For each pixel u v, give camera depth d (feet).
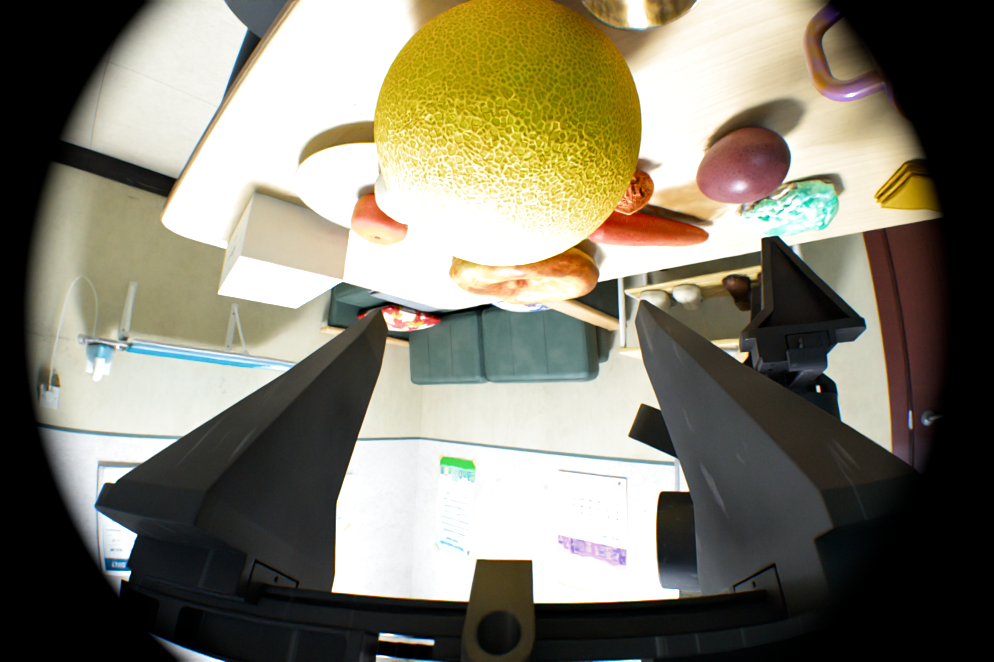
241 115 1.010
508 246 0.660
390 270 2.219
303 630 0.231
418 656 0.242
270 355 6.477
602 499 5.682
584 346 5.555
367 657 0.226
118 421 4.749
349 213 1.492
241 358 5.125
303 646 0.229
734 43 0.745
